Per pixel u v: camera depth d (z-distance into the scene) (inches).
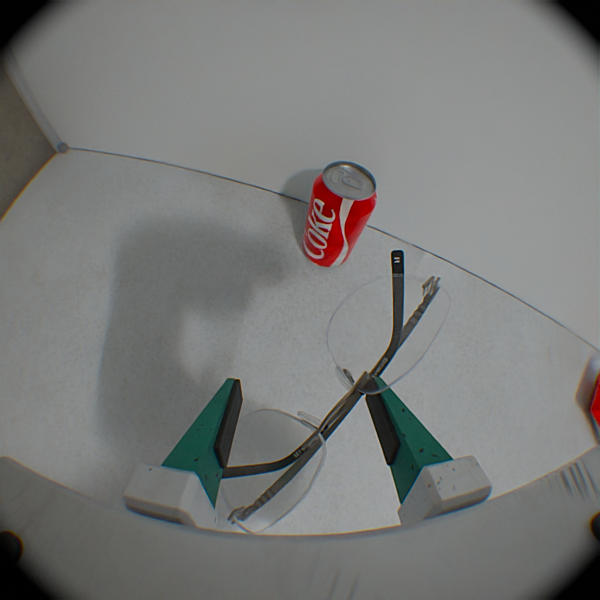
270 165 11.86
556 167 5.84
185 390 9.49
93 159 13.74
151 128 11.22
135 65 7.44
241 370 10.08
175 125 10.76
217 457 2.39
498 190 8.11
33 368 8.48
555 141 5.13
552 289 10.89
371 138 8.72
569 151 5.05
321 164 10.83
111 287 10.61
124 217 12.11
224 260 11.77
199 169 13.61
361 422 9.79
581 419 10.47
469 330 11.88
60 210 11.91
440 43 4.55
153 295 10.75
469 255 12.12
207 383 9.71
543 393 10.96
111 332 9.87
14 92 11.21
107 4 4.30
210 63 7.26
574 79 3.11
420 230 12.18
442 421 10.05
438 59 5.03
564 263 9.02
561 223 7.51
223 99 8.85
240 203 13.10
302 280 11.82
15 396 7.71
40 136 17.76
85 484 7.13
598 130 3.74
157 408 9.04
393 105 7.13
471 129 6.61
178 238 11.95
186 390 9.49
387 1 3.96
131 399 8.99
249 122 9.74
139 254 11.41
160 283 11.00
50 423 7.77
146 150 13.04
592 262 7.84
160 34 6.01
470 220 10.16
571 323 12.22
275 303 11.28
